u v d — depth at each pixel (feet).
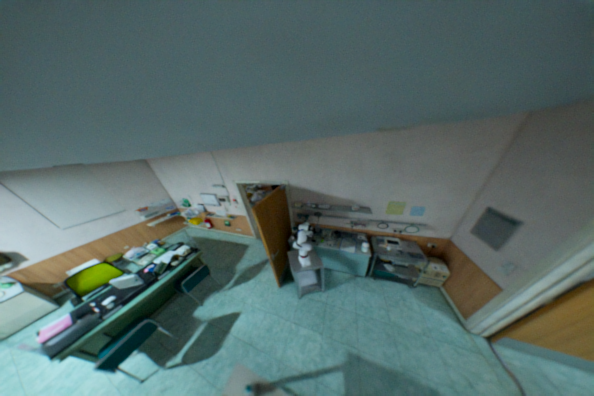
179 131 1.192
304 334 5.708
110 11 0.213
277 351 5.303
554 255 3.273
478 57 0.455
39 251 7.864
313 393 4.327
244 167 8.523
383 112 1.240
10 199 7.103
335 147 6.145
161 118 0.776
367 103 0.886
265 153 7.514
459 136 4.641
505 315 4.391
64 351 4.388
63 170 8.358
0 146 1.088
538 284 3.583
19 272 7.391
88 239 9.365
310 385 4.477
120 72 0.356
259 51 0.329
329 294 7.134
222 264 9.770
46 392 4.863
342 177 6.734
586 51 0.487
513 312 4.215
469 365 4.560
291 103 0.737
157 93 0.485
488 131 4.364
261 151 7.536
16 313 6.714
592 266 2.986
